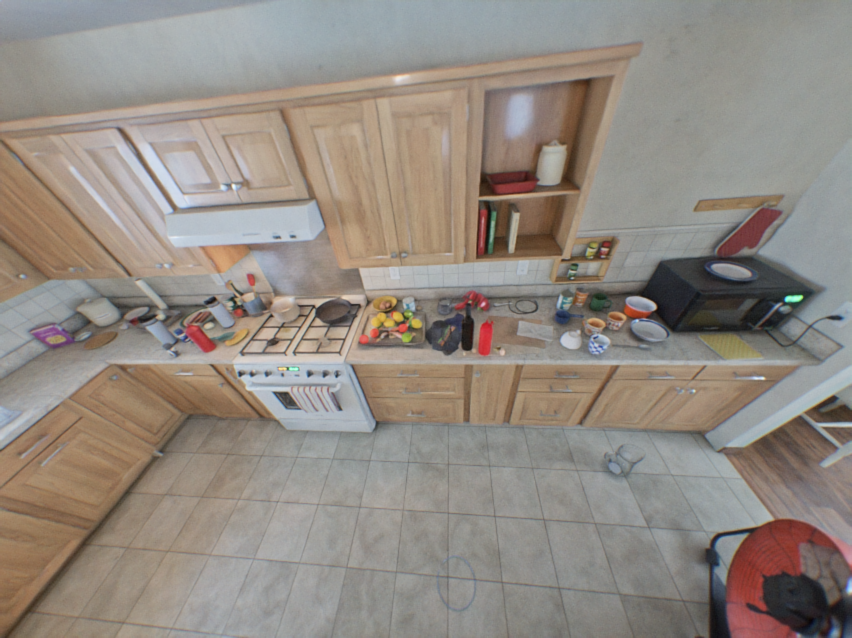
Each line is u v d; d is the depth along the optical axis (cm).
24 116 142.4
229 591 154.0
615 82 94.6
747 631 120.4
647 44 108.2
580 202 121.7
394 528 169.3
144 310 223.7
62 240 155.6
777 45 106.1
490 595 143.4
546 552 154.4
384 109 102.9
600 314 171.4
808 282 137.7
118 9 100.4
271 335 186.5
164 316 210.4
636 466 183.9
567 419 193.0
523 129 128.8
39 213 144.4
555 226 154.3
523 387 169.9
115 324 212.7
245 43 116.9
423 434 214.5
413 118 104.7
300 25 112.0
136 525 183.9
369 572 154.6
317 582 153.4
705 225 151.6
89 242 154.2
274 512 182.1
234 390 200.7
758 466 177.9
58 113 140.2
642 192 143.8
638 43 86.5
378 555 160.0
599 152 108.6
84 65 126.3
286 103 105.7
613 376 156.5
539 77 95.2
